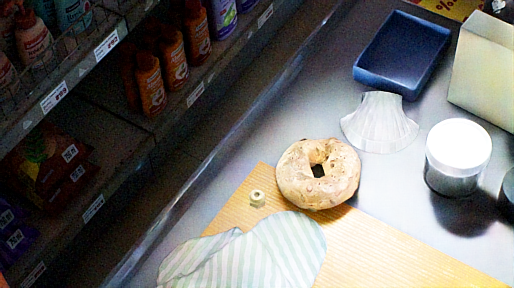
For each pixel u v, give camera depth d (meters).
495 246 0.876
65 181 1.760
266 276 0.834
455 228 0.891
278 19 2.251
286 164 0.911
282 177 0.904
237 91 2.171
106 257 1.901
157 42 1.858
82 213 1.758
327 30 1.066
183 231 0.907
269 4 2.093
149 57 1.774
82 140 1.873
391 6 1.091
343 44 1.056
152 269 0.882
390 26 1.064
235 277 0.838
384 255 0.873
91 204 1.773
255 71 2.208
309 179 0.900
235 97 2.159
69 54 1.525
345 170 0.903
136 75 1.793
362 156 0.953
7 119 1.459
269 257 0.848
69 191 1.765
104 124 1.896
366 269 0.864
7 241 1.679
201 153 2.060
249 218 0.908
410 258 0.869
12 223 1.644
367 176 0.936
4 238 1.627
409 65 1.026
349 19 1.081
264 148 0.967
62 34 1.485
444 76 1.016
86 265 1.892
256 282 0.833
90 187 1.796
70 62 1.532
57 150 1.711
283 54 2.238
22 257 1.703
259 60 2.230
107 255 1.904
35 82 1.508
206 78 1.973
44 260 1.709
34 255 1.705
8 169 1.707
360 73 1.003
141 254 0.887
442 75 1.017
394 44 1.047
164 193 1.996
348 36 1.064
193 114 2.065
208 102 2.107
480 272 0.855
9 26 1.487
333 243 0.884
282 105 1.003
